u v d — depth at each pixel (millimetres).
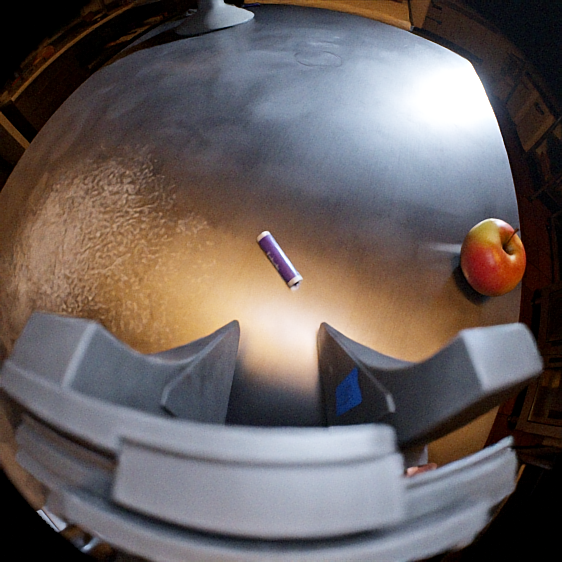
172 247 190
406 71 256
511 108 1311
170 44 303
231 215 195
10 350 169
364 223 190
